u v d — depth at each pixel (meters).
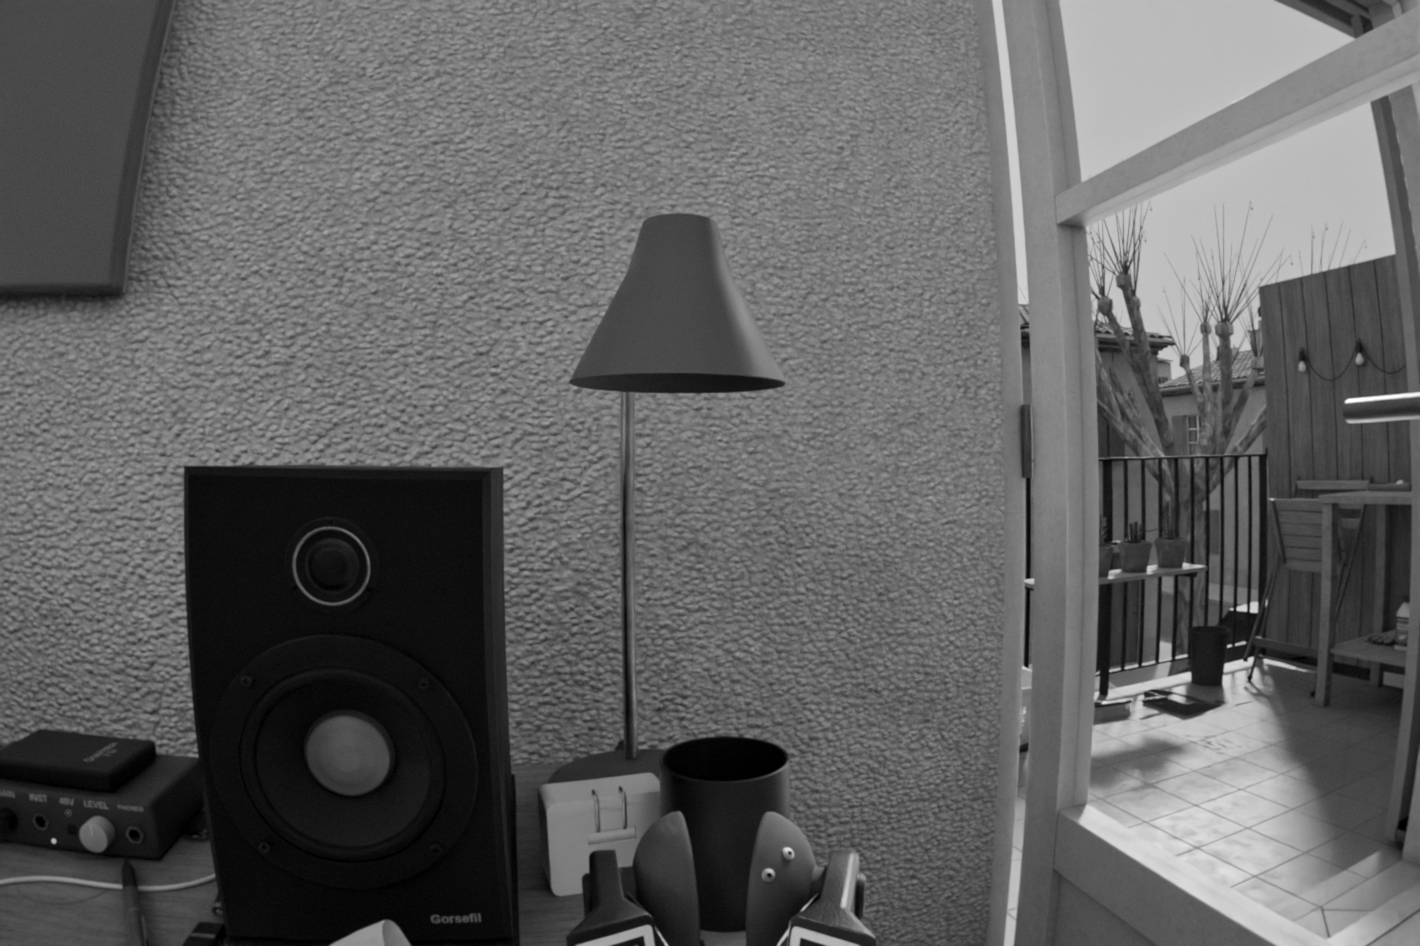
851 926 0.142
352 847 0.335
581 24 0.808
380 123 0.742
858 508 0.853
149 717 0.633
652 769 0.615
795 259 0.855
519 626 0.747
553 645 0.754
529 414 0.765
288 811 0.331
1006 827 0.910
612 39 0.816
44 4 0.606
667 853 0.168
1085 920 0.778
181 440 0.667
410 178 0.748
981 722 0.878
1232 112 0.614
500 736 0.408
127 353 0.656
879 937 0.823
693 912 0.158
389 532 0.359
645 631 0.780
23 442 0.616
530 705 0.743
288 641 0.336
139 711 0.631
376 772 0.355
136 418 0.655
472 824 0.357
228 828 0.322
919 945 0.837
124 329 0.656
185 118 0.683
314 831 0.334
